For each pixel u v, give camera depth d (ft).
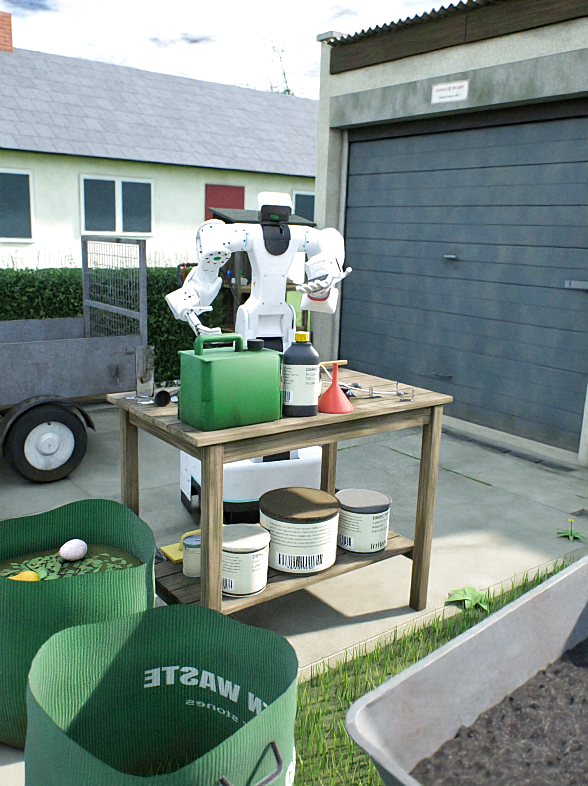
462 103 14.742
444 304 16.422
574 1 12.519
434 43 15.059
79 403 12.356
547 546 9.897
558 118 13.681
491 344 15.494
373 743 3.525
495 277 15.222
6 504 10.713
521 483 12.400
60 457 11.669
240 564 6.697
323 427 6.671
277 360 6.292
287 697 4.195
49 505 10.731
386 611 8.053
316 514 7.165
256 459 9.166
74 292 15.711
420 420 7.488
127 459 7.325
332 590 8.482
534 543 9.980
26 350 11.299
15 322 13.731
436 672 3.827
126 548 6.911
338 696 6.346
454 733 3.866
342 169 18.555
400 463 13.252
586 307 13.637
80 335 14.565
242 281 18.160
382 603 8.223
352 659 6.933
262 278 8.934
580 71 12.648
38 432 11.369
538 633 4.321
